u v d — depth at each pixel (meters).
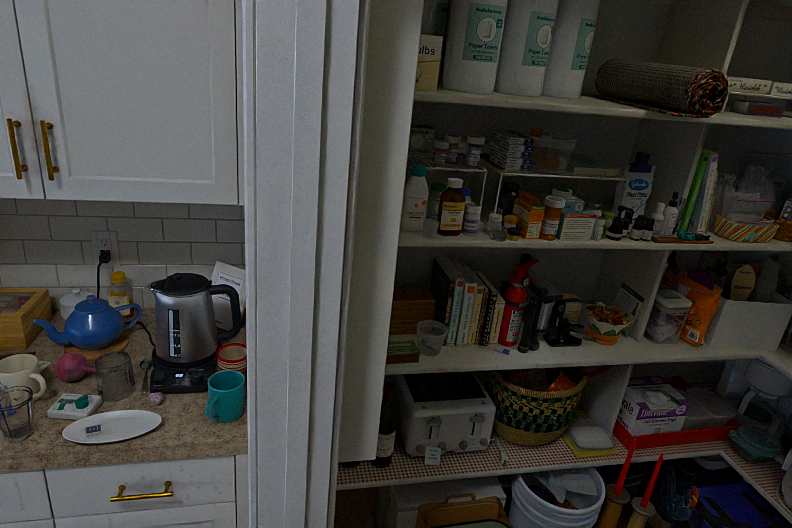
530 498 1.794
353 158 0.725
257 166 0.691
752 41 1.782
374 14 0.722
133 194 1.248
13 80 1.108
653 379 2.045
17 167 1.141
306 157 0.688
